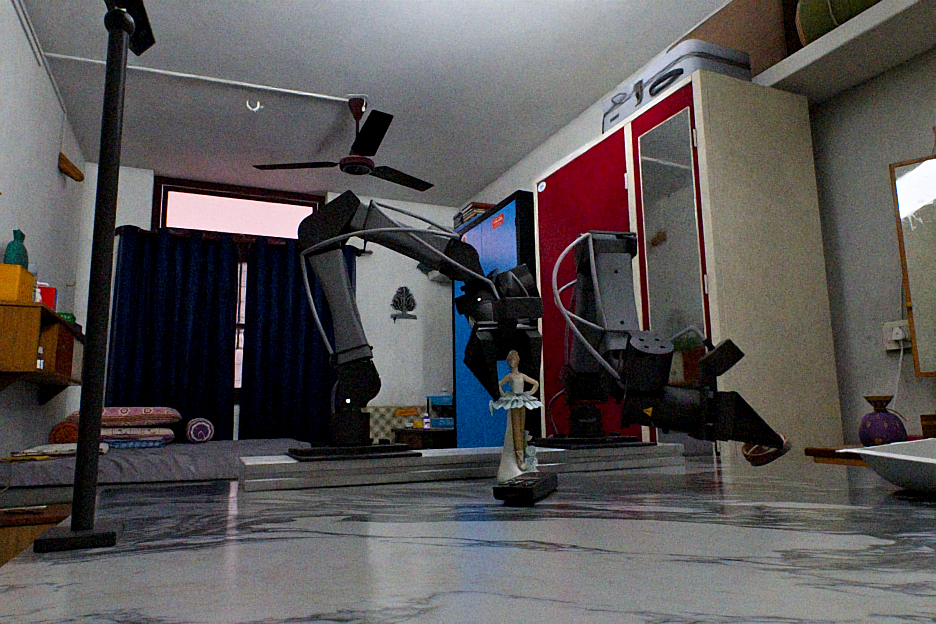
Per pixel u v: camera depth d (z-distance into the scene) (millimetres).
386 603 364
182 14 2885
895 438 1750
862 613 333
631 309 1020
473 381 3598
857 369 2217
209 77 3425
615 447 1141
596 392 1202
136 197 4623
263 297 4743
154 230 4568
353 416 1028
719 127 2064
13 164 2792
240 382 4819
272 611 353
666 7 2894
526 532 570
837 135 2328
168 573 443
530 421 3036
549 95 3683
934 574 406
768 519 615
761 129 2145
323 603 366
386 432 5112
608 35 3103
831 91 2299
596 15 2944
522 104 3786
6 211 2725
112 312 4392
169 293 4528
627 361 892
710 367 886
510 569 438
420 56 3258
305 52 3204
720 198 2018
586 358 1180
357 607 358
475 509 710
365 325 5179
